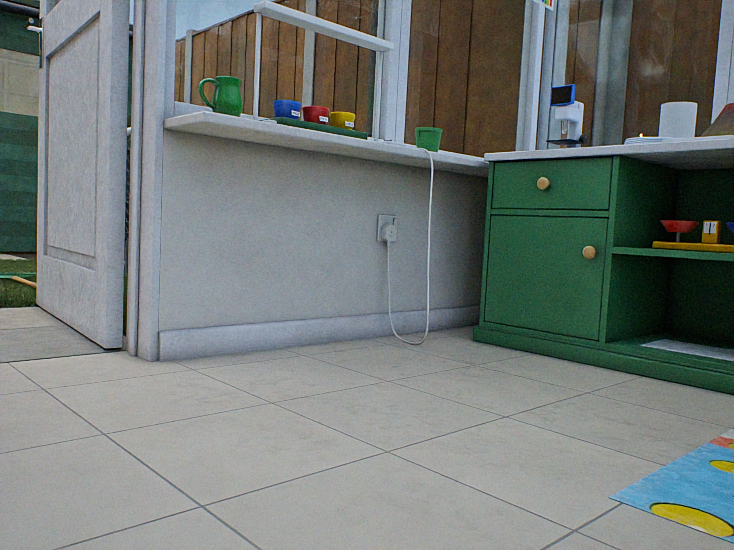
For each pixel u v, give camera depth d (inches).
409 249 85.03
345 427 44.32
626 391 58.98
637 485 36.39
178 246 62.17
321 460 37.90
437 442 42.16
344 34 67.61
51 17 83.54
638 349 66.78
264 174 68.25
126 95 63.52
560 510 32.67
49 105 85.86
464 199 92.13
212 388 52.74
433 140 77.87
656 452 42.38
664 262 78.70
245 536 28.33
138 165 61.74
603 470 38.60
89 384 52.05
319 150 71.30
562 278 73.23
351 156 75.81
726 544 29.88
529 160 76.39
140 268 62.52
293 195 71.13
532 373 64.61
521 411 50.55
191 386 53.03
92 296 68.28
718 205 76.06
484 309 81.50
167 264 61.55
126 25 62.92
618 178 68.28
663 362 64.64
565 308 73.00
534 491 34.92
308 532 28.99
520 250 77.36
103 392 49.94
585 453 41.48
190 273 63.31
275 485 33.97
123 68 63.11
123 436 40.28
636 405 54.17
